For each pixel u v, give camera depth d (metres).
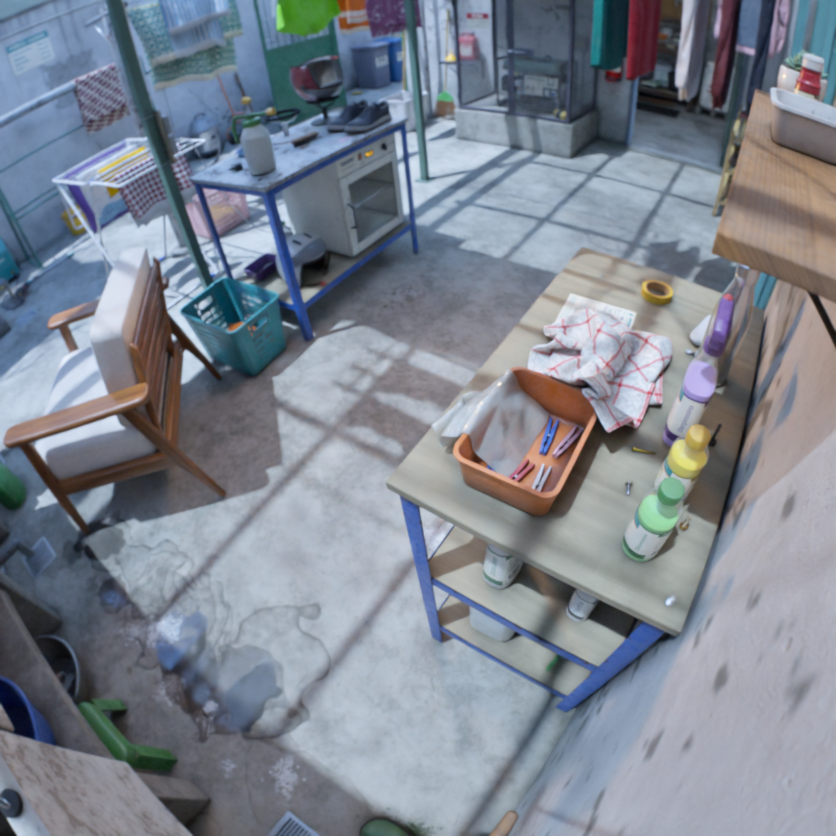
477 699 1.258
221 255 2.269
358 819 1.048
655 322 0.951
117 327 1.247
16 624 1.087
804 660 0.228
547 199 3.180
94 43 3.192
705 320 0.917
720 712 0.311
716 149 3.980
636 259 2.623
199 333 2.161
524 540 0.669
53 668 1.314
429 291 2.521
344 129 2.112
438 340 2.259
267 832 1.019
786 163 0.377
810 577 0.279
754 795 0.189
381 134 2.130
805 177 0.355
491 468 0.748
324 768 1.147
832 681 0.184
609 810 0.408
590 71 3.627
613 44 1.598
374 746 1.186
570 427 0.786
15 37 2.547
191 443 1.968
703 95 4.707
